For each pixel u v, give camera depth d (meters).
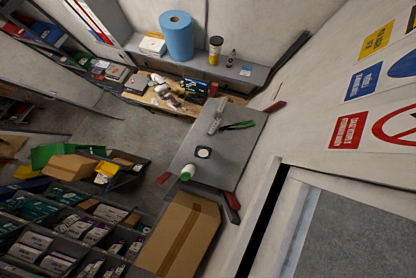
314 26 0.604
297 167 0.345
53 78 1.705
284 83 0.678
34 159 1.439
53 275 1.170
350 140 0.225
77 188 2.130
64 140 2.241
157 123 2.360
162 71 1.453
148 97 1.495
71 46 1.548
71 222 1.504
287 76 0.689
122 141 2.291
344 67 0.328
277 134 0.476
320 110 0.331
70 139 2.297
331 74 0.362
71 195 1.906
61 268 1.118
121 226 1.585
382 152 0.178
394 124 0.181
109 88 1.679
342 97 0.286
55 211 1.508
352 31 0.371
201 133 0.617
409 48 0.211
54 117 2.380
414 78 0.186
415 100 0.173
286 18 0.606
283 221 0.302
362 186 0.202
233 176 0.577
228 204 0.498
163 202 2.089
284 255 0.278
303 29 0.630
